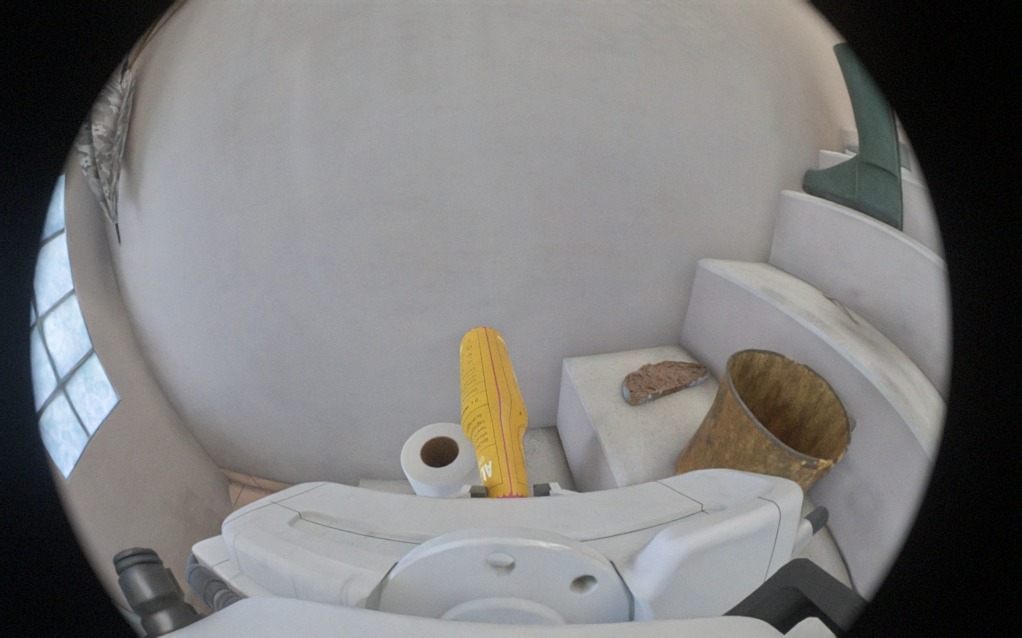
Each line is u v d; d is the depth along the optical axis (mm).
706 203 342
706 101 247
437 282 395
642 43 208
